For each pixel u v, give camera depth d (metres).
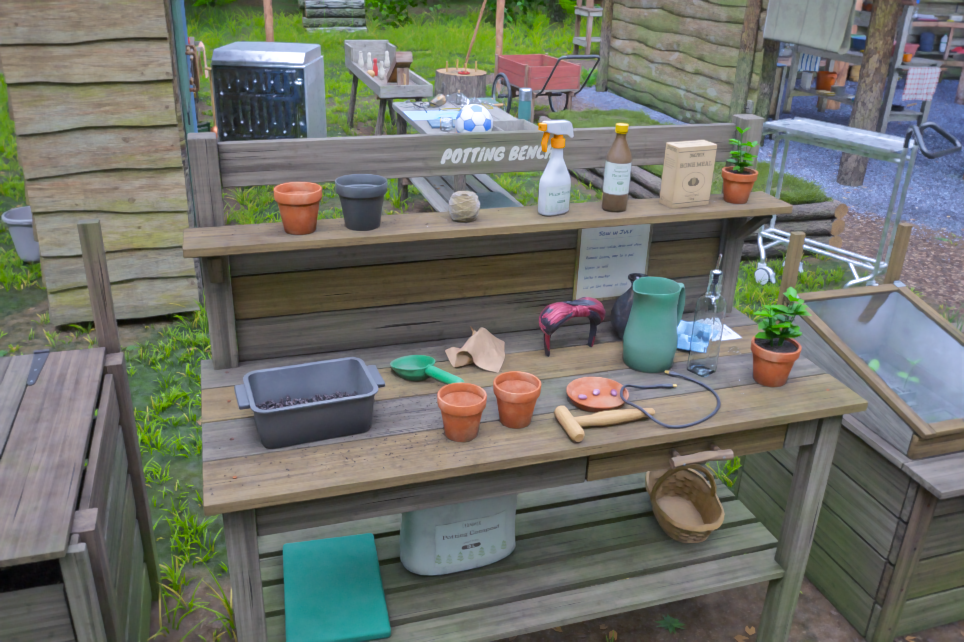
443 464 1.679
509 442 1.759
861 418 2.364
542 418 1.851
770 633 2.280
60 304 3.998
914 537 2.218
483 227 1.916
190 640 2.339
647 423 1.844
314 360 2.068
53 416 1.869
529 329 2.261
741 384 2.021
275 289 1.998
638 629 2.430
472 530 2.094
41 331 4.084
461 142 1.993
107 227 3.920
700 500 2.401
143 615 2.242
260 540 2.241
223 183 1.865
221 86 6.521
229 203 6.078
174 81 3.801
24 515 1.553
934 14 12.826
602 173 6.489
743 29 7.869
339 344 2.107
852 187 7.028
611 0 10.578
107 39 3.602
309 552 2.163
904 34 8.218
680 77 9.278
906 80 8.326
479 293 2.168
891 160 4.250
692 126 2.163
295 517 1.661
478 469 1.693
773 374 1.989
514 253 2.156
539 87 8.586
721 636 2.414
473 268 2.133
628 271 2.273
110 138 3.770
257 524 1.642
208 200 1.841
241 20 16.781
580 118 7.522
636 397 1.948
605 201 2.050
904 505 2.219
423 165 1.988
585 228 1.997
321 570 2.103
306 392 1.853
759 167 5.920
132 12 3.589
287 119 6.585
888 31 6.540
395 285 2.088
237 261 1.941
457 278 2.131
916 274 5.168
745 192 2.131
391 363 2.021
